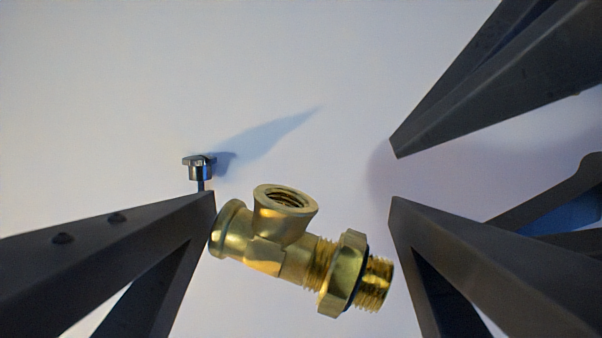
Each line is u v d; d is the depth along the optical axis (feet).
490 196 0.590
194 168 0.532
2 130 0.572
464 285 0.186
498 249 0.175
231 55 0.621
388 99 0.617
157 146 0.581
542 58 0.167
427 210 0.267
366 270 0.281
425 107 0.248
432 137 0.223
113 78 0.603
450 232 0.210
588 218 0.290
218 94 0.605
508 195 0.592
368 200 0.579
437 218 0.243
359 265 0.269
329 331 0.533
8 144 0.566
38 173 0.559
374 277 0.275
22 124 0.576
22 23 0.624
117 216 0.201
